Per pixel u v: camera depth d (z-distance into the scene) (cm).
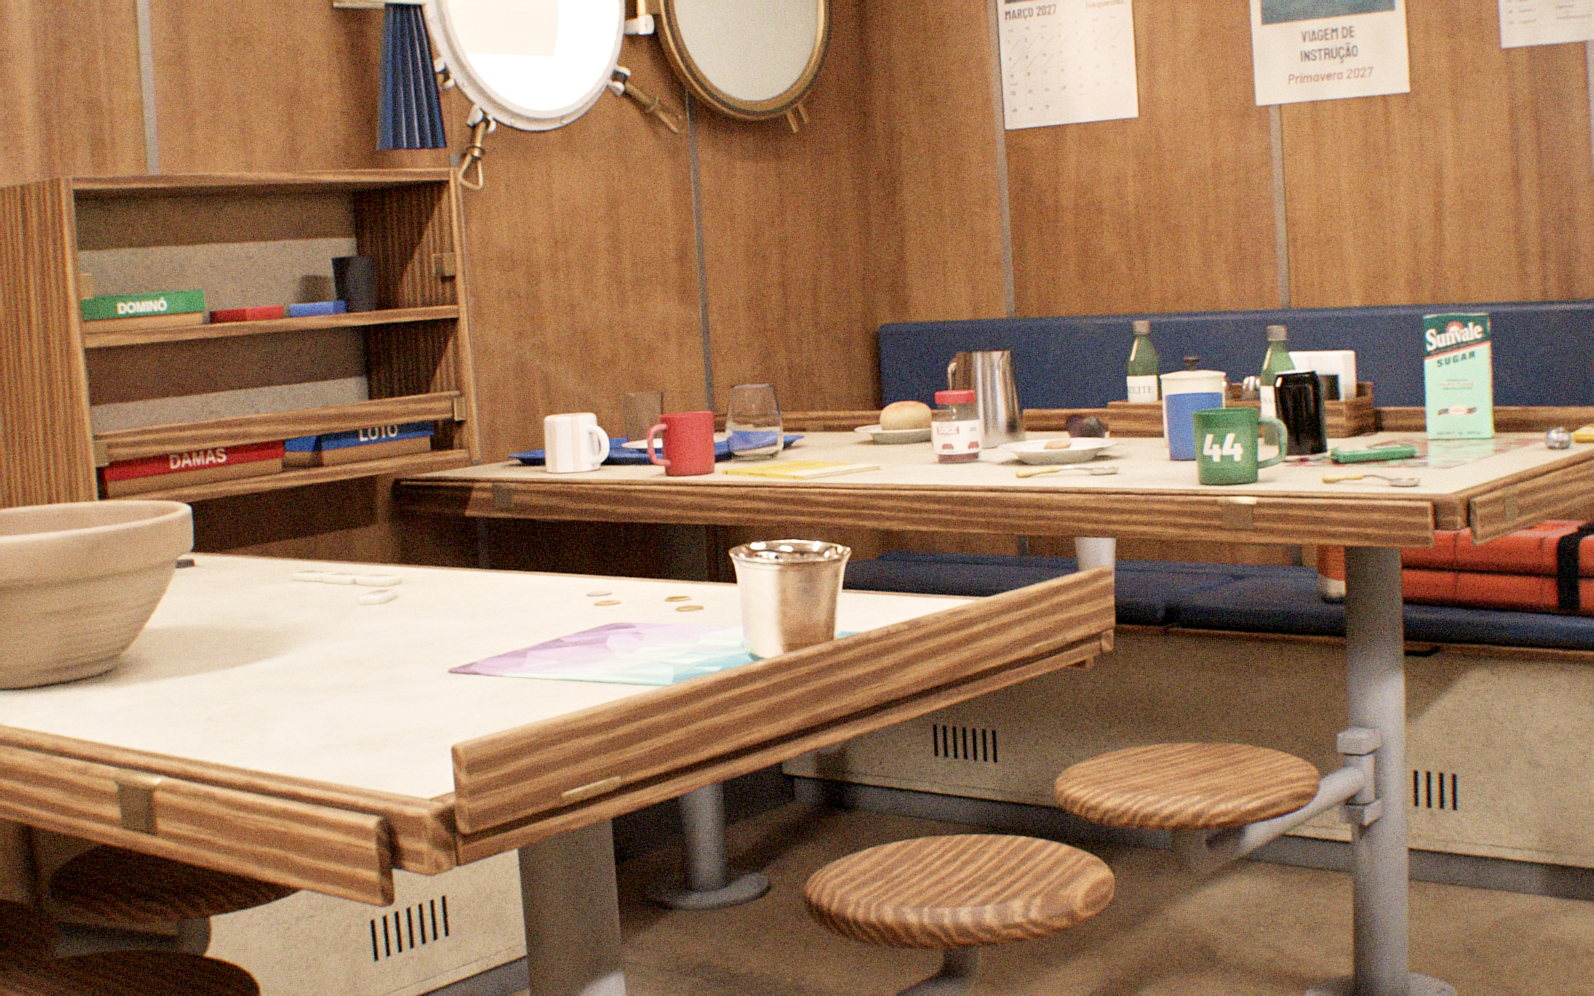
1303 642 351.5
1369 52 375.1
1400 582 284.3
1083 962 320.0
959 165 433.4
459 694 157.7
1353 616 284.7
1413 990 292.9
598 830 168.1
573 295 382.6
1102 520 266.2
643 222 396.1
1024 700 390.2
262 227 329.1
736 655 165.8
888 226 446.3
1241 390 334.4
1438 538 340.0
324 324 310.1
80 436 279.1
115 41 308.4
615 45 385.7
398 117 335.0
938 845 221.8
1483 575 335.6
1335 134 381.7
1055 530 270.7
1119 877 362.7
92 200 306.4
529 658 170.1
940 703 161.4
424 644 181.2
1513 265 363.9
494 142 367.2
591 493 321.0
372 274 329.4
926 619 157.6
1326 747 353.2
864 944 335.9
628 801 135.7
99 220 306.5
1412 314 371.9
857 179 445.0
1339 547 350.2
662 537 361.6
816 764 423.0
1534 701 329.4
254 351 328.6
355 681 165.6
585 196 384.4
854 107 443.8
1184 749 256.9
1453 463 270.2
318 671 171.0
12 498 291.9
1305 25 382.1
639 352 396.0
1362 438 312.9
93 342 280.2
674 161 402.2
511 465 359.0
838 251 440.6
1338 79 379.5
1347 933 323.8
